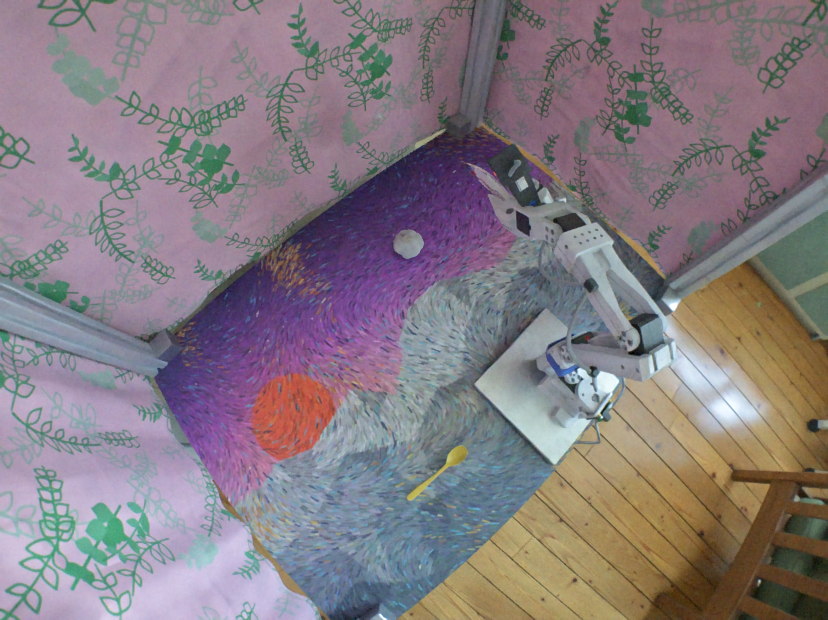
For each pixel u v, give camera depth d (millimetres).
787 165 290
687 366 1233
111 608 165
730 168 368
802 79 224
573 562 975
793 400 1151
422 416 501
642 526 1007
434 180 657
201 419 490
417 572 416
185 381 511
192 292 527
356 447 484
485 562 990
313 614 371
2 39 136
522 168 337
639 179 505
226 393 507
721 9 240
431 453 481
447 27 475
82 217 288
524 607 921
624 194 551
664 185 478
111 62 212
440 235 611
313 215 733
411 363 530
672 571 928
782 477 807
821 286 1080
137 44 216
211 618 243
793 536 629
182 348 532
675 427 1141
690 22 277
